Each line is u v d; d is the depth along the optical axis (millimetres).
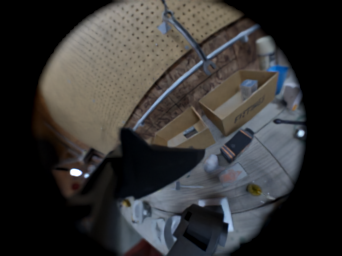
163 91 283
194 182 202
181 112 359
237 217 57
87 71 147
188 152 53
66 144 659
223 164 170
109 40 99
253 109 129
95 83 193
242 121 160
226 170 90
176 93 290
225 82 215
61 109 216
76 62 102
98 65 148
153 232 117
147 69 198
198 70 218
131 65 180
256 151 110
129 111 314
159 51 157
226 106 264
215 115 183
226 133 192
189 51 169
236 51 130
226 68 193
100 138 457
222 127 185
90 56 113
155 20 80
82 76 152
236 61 160
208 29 91
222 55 159
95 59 128
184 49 152
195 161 57
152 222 164
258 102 111
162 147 51
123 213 305
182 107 339
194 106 335
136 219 169
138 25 86
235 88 226
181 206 168
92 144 531
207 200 127
